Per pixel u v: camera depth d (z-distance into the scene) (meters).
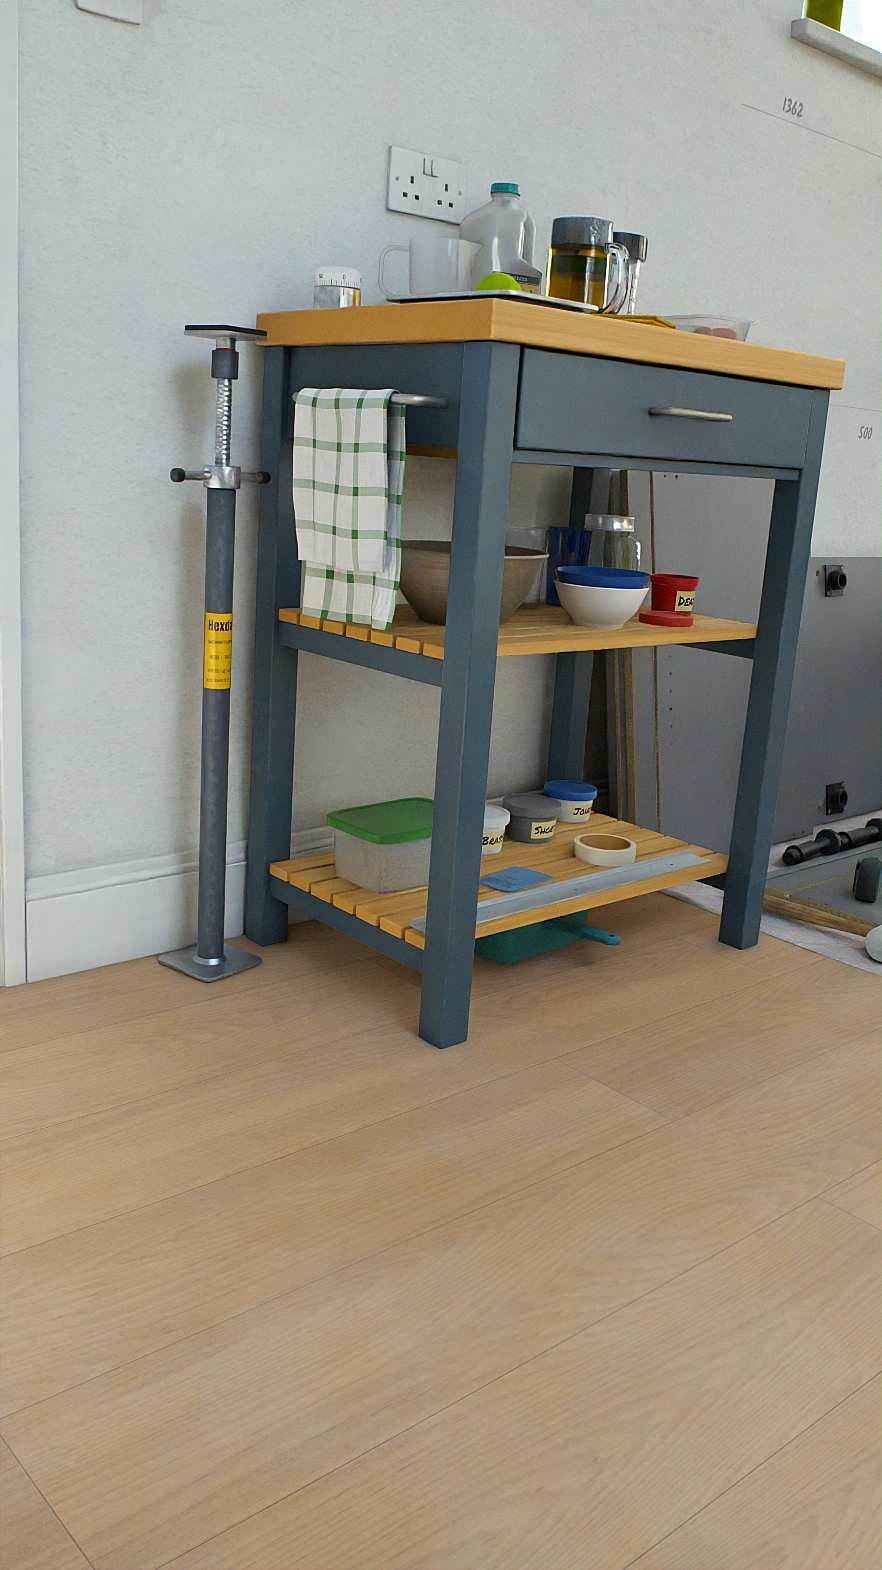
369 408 1.491
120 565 1.706
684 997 1.834
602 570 1.885
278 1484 0.927
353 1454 0.960
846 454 2.739
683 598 1.986
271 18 1.666
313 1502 0.913
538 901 1.791
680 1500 0.935
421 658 1.580
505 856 1.996
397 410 1.491
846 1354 1.104
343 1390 1.025
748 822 1.986
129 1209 1.247
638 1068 1.609
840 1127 1.494
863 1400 1.049
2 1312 1.088
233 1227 1.230
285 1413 0.997
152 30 1.568
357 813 1.850
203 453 1.748
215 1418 0.986
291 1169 1.336
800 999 1.852
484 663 1.519
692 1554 0.888
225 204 1.685
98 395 1.632
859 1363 1.094
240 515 1.808
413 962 1.660
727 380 1.686
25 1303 1.102
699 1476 0.959
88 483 1.650
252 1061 1.562
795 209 2.446
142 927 1.835
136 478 1.692
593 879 1.900
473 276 1.857
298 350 1.701
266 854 1.879
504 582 1.690
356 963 1.879
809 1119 1.508
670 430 1.635
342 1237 1.226
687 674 2.381
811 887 2.290
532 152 1.999
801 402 1.801
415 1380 1.042
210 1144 1.372
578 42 2.008
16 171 1.484
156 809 1.827
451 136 1.893
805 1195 1.348
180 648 1.794
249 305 1.742
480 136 1.927
